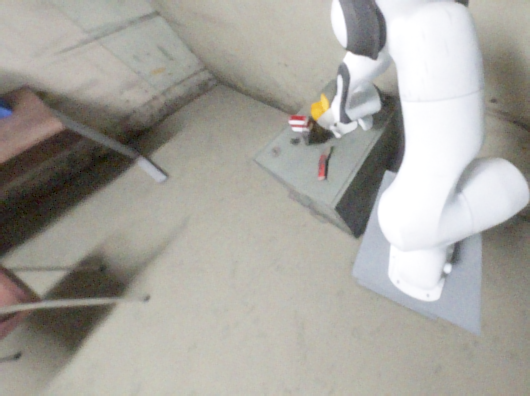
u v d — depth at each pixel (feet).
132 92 5.950
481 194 0.937
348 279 3.712
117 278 3.965
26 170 4.463
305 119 2.881
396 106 3.257
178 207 4.812
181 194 5.023
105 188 5.276
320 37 3.291
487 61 2.250
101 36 5.118
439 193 0.846
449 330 3.208
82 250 4.339
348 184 2.457
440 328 3.229
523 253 3.786
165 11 5.582
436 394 2.819
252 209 4.662
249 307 3.552
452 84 0.707
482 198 0.931
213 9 4.283
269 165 2.705
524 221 4.129
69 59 4.826
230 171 5.353
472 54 0.700
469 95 0.727
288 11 3.222
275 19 3.521
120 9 5.232
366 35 0.838
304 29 3.341
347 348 3.157
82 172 5.637
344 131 2.970
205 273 3.921
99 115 5.546
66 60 4.795
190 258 4.104
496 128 2.861
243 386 2.982
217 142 6.025
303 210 4.570
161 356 3.237
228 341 3.296
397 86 3.231
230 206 4.743
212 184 5.143
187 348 3.276
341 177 2.523
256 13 3.662
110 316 3.600
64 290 3.897
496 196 0.937
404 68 0.789
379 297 3.521
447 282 1.703
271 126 6.295
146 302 3.694
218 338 3.326
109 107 5.655
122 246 4.337
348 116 2.050
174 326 3.458
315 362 3.086
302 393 2.904
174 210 4.772
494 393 2.792
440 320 3.288
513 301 3.374
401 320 3.318
